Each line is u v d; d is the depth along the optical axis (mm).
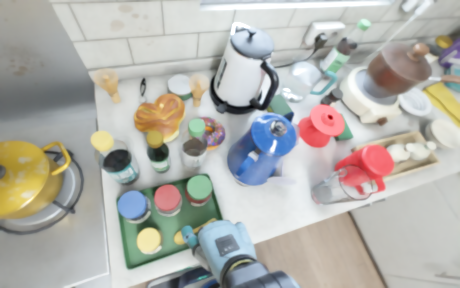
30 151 477
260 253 1337
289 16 683
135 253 508
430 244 1017
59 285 493
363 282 1357
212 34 663
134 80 716
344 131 740
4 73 582
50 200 509
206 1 592
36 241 521
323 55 900
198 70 772
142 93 685
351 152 729
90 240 539
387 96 725
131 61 667
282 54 822
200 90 609
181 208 567
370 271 1392
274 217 597
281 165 619
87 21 523
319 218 615
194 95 646
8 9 457
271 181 622
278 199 620
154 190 574
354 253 1425
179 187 589
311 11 689
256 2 637
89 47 585
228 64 592
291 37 769
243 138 542
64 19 505
